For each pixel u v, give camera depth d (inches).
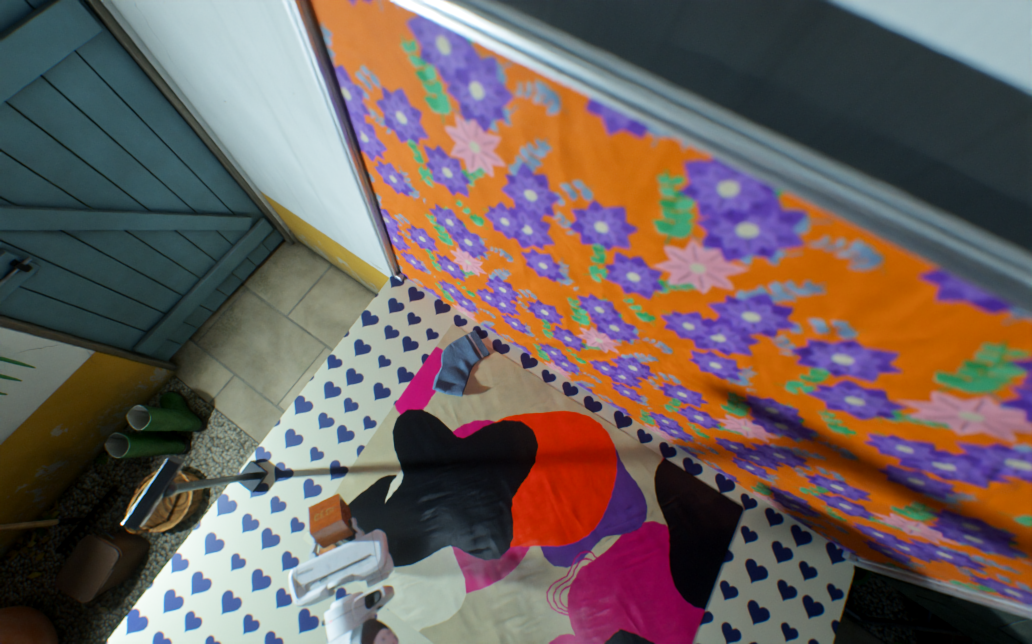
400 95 19.17
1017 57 9.48
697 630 35.52
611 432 40.56
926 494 22.01
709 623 35.69
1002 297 10.76
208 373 77.69
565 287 25.79
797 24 11.29
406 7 14.77
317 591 28.19
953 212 12.70
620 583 36.50
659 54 14.04
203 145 57.69
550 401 41.41
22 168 42.29
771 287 16.00
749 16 11.76
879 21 10.32
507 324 38.66
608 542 37.50
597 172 16.17
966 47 9.81
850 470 24.55
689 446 38.10
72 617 65.19
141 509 25.39
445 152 20.95
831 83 11.90
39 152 42.72
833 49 11.27
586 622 35.53
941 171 12.04
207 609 35.38
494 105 16.32
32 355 52.78
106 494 70.40
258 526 37.45
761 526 38.17
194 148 56.82
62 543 67.97
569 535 37.63
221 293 77.83
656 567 36.94
